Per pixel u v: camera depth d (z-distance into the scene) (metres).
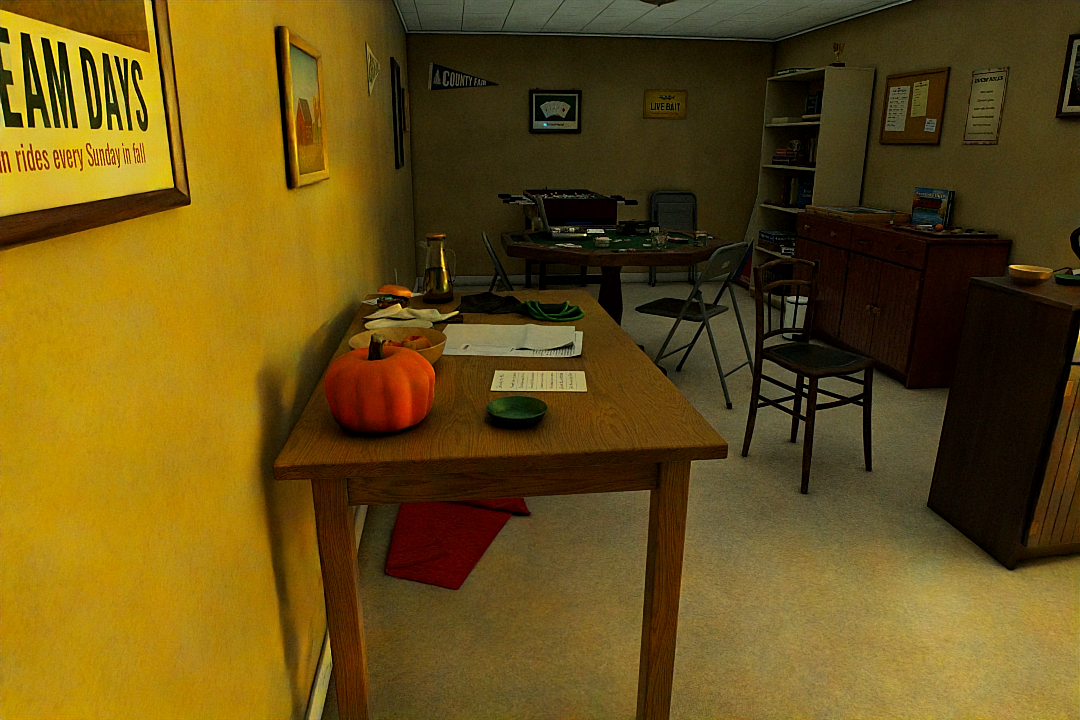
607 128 6.210
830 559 2.203
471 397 1.475
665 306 3.714
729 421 3.318
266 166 1.333
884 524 2.405
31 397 0.566
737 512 2.494
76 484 0.630
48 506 0.584
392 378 1.238
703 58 6.123
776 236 5.588
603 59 6.031
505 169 6.215
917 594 2.020
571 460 1.222
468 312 2.212
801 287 4.862
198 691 0.897
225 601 1.020
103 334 0.691
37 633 0.557
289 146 1.476
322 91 1.808
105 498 0.683
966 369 2.301
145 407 0.782
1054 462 2.000
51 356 0.597
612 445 1.242
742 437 3.136
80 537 0.633
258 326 1.252
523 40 5.911
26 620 0.544
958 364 2.339
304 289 1.647
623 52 6.032
